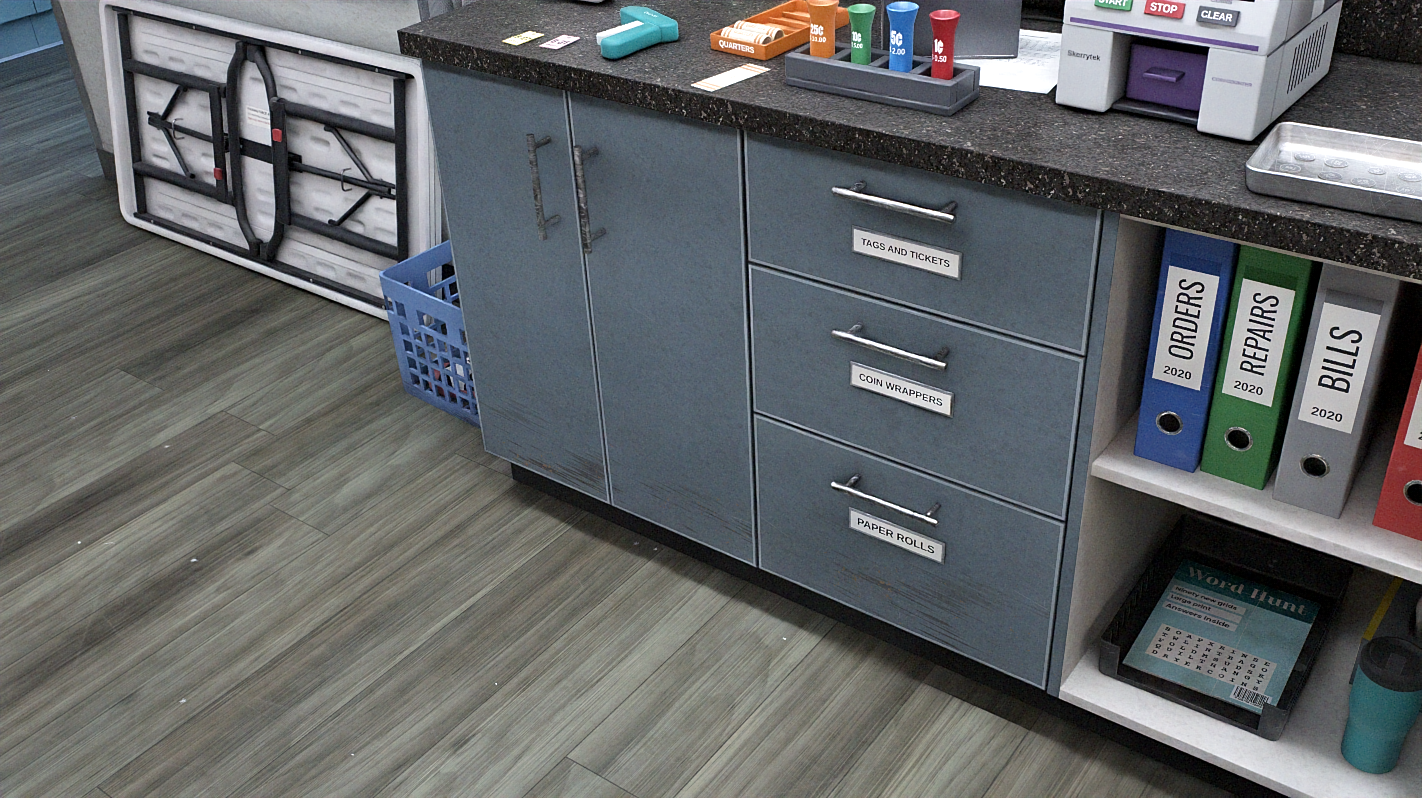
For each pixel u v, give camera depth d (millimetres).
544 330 2217
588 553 2383
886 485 1909
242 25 3146
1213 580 2054
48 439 2788
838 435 1921
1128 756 1931
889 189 1671
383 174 3040
